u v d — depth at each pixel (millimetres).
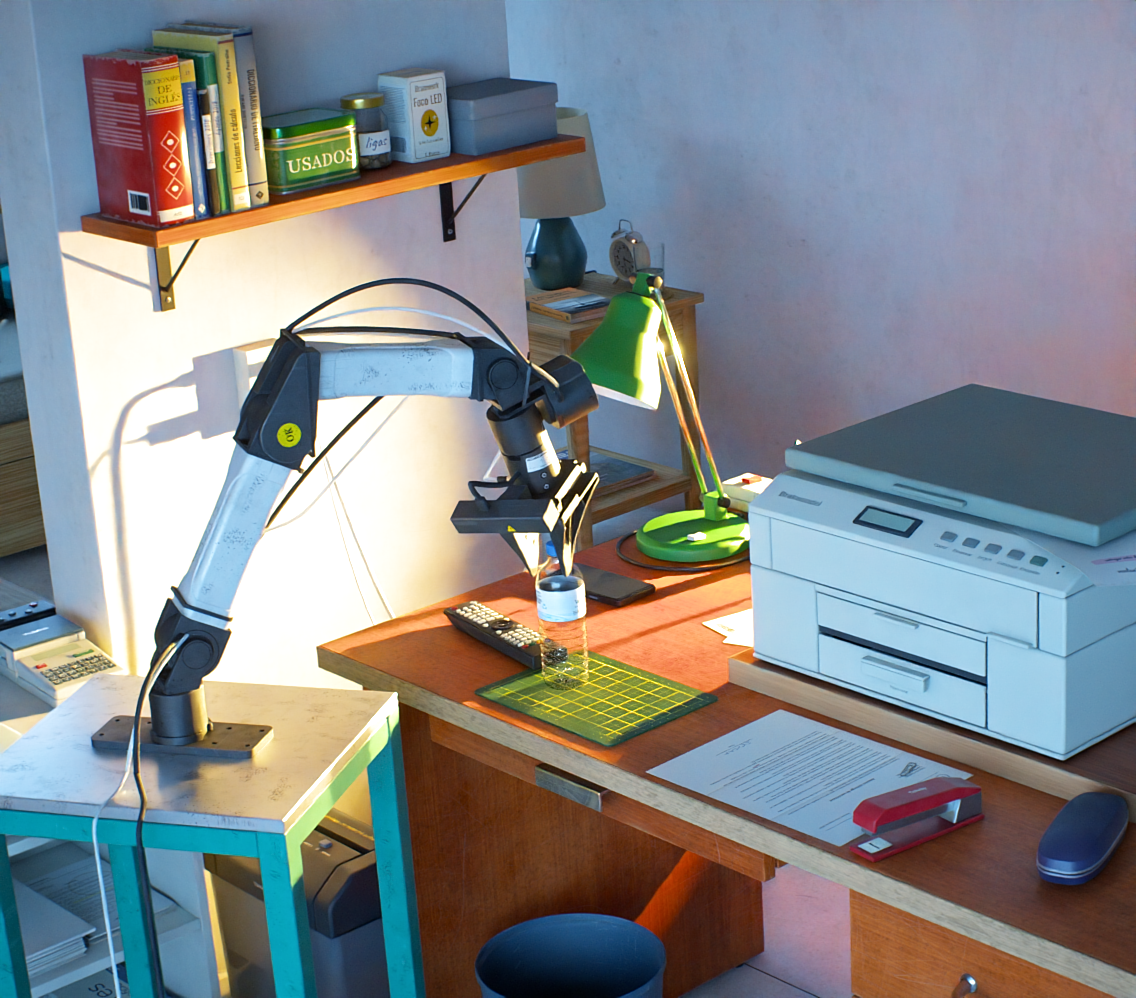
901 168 4903
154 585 3381
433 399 3658
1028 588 2461
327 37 3392
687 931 3558
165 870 3317
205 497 3411
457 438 3706
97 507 3292
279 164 3213
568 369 2721
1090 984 2177
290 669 3576
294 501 3519
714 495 3299
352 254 3500
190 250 3214
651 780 2589
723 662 2890
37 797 2562
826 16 4946
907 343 5016
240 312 3388
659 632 2995
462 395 2666
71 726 2741
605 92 5509
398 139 3394
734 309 5378
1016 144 4665
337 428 3545
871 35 4869
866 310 5079
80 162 3166
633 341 3090
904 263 4965
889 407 5102
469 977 3271
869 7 4853
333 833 3341
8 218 3255
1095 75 4482
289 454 2592
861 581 2641
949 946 2354
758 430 5422
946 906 2292
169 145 3044
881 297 5038
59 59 3113
